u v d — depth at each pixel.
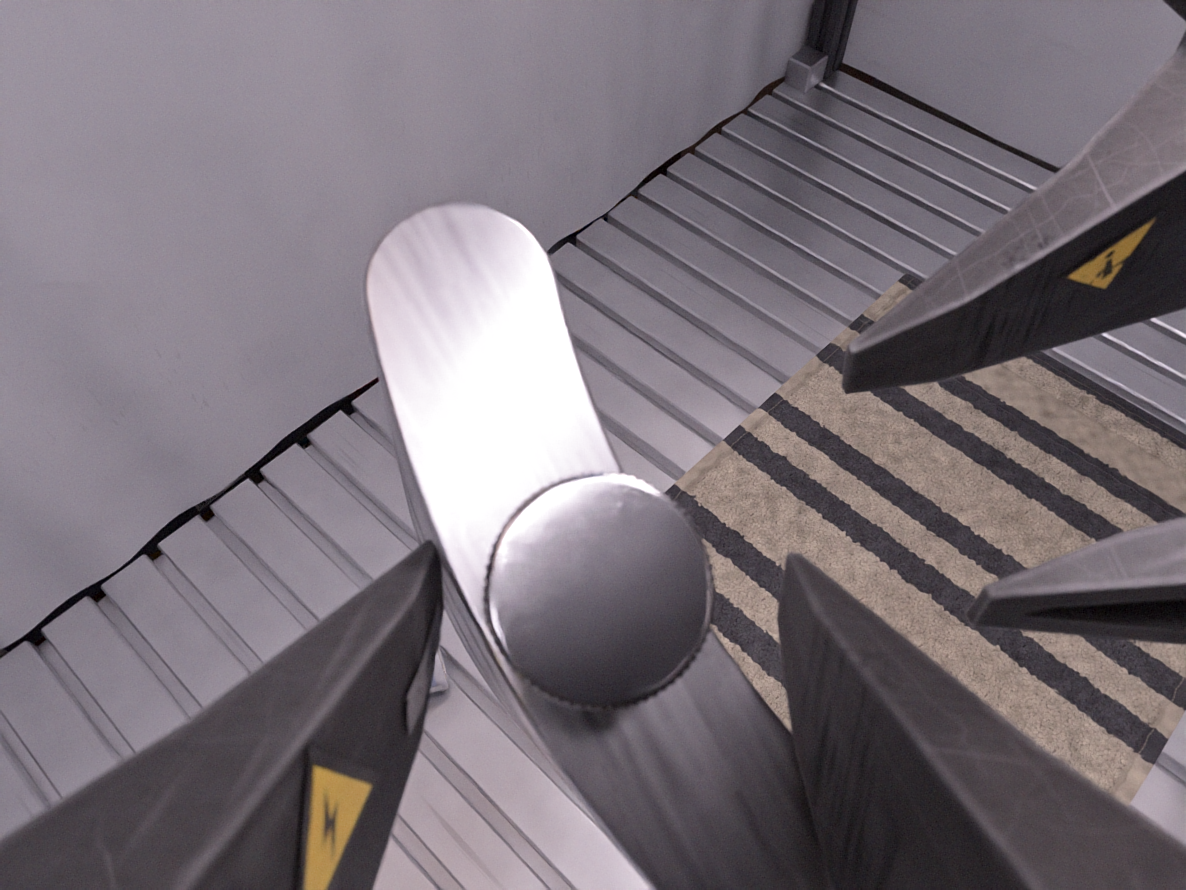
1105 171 0.112
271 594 0.555
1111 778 0.491
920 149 0.804
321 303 0.567
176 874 0.053
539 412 0.098
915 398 0.639
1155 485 0.598
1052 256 0.111
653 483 0.602
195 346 0.513
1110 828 0.060
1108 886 0.055
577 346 0.687
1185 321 0.686
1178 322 0.686
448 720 0.511
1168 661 0.528
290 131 0.474
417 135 0.544
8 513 0.480
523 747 0.514
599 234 0.740
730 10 0.732
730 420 0.632
